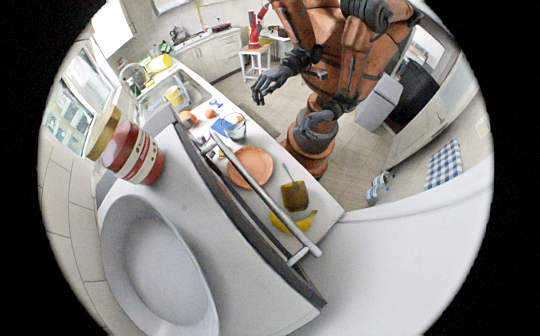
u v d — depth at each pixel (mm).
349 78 256
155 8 461
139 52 934
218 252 135
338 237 322
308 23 189
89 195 158
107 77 448
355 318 68
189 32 1260
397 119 1622
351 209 1235
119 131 110
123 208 123
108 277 64
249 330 90
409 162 1006
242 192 450
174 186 168
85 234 90
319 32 270
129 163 111
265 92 270
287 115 1718
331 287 163
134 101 641
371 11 74
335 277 182
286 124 1660
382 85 1000
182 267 123
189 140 201
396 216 178
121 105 562
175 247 133
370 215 267
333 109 340
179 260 127
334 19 203
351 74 242
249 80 2075
